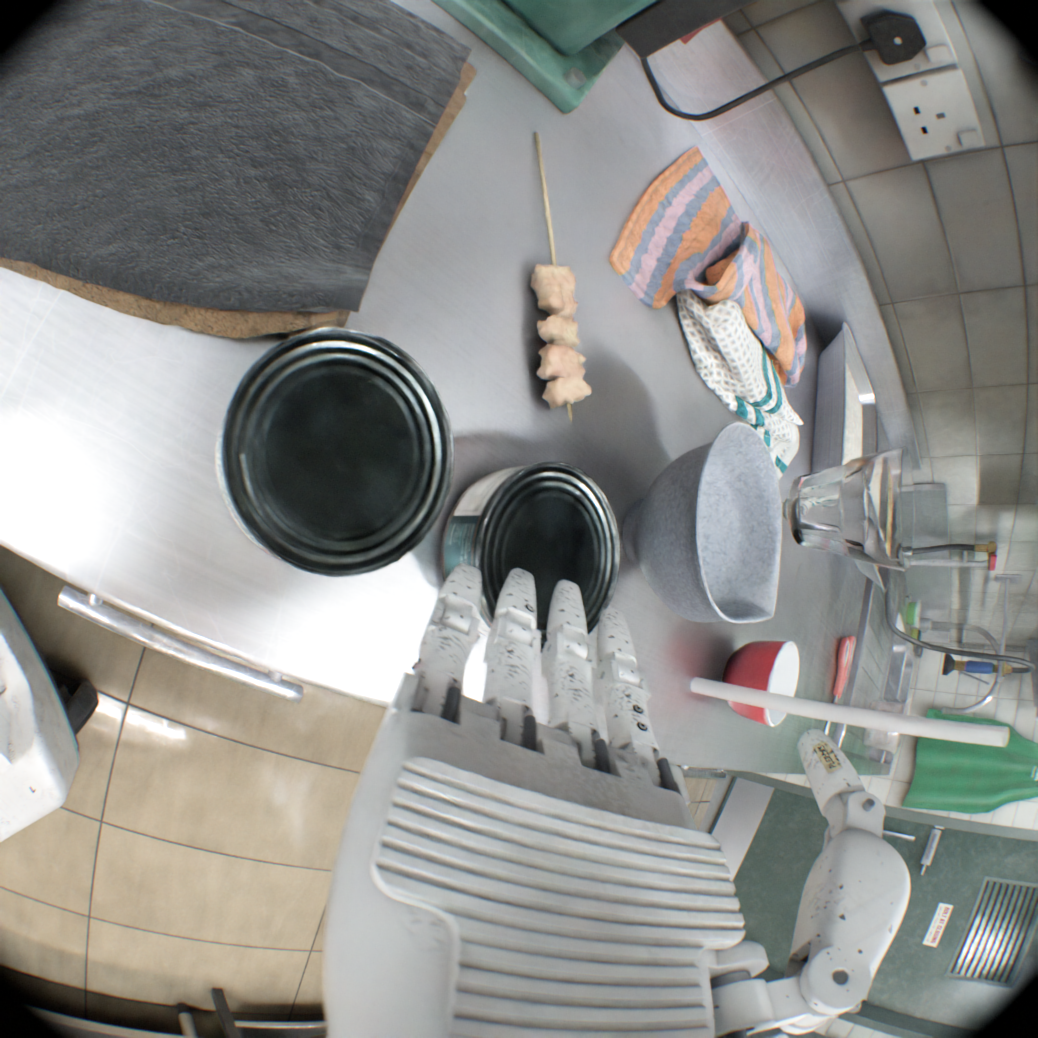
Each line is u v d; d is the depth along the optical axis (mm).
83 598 201
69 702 570
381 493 173
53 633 663
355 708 1078
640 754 123
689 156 378
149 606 144
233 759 886
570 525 231
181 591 152
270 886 896
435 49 200
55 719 473
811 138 363
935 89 214
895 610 1090
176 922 726
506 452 245
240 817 878
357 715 1080
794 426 425
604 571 245
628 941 60
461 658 130
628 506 305
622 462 301
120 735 733
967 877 1156
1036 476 595
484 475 231
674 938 61
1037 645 1153
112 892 645
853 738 842
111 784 703
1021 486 641
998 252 340
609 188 303
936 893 1215
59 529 123
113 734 724
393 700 109
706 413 369
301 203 160
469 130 228
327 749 1028
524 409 252
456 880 60
